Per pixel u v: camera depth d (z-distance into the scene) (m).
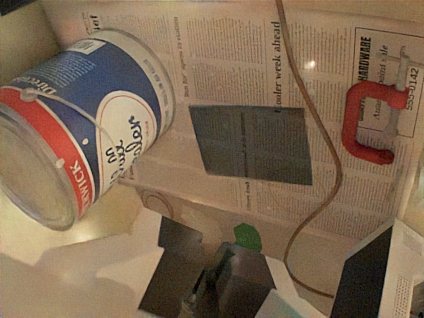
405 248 0.401
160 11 0.423
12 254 0.487
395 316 0.342
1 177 0.434
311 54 0.372
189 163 0.546
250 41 0.395
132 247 0.064
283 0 0.353
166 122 0.493
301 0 0.345
